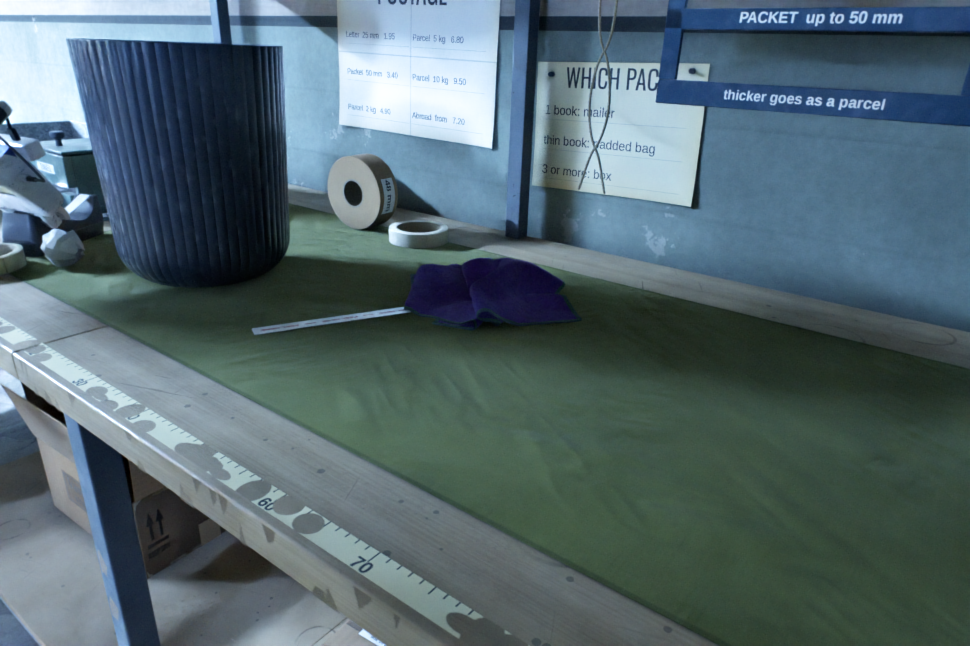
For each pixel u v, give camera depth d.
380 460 0.550
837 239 0.947
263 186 0.880
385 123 1.401
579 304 0.907
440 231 1.147
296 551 0.458
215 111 0.801
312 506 0.495
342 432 0.588
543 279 0.931
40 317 0.807
